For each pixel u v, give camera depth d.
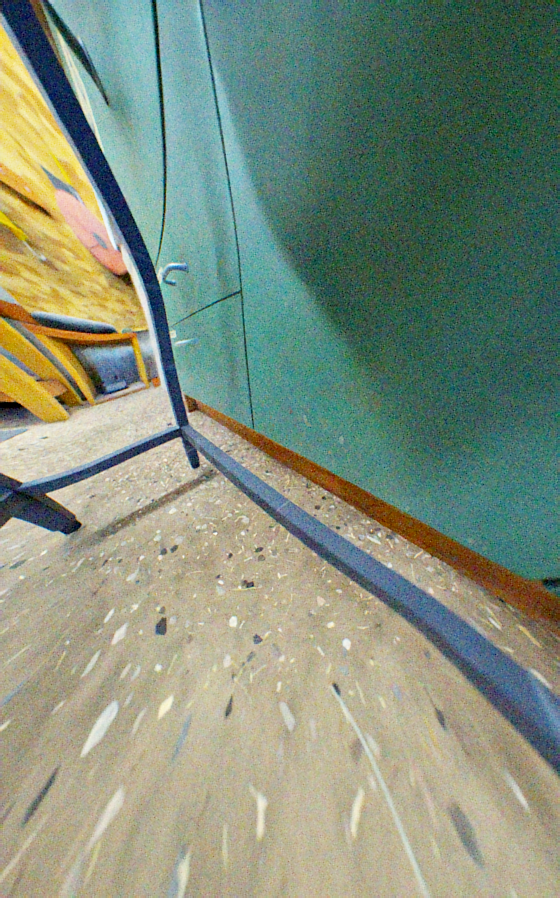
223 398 0.484
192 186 0.262
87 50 0.339
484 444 0.131
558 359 0.101
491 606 0.219
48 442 0.728
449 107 0.107
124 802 0.150
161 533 0.341
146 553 0.301
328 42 0.134
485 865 0.141
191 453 0.490
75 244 1.235
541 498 0.123
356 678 0.172
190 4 0.195
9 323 1.229
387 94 0.119
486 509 0.146
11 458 0.611
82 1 0.306
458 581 0.239
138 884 0.138
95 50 0.323
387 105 0.119
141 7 0.236
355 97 0.127
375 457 0.228
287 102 0.153
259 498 0.250
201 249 0.303
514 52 0.098
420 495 0.197
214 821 0.141
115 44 0.285
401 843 0.139
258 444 0.583
